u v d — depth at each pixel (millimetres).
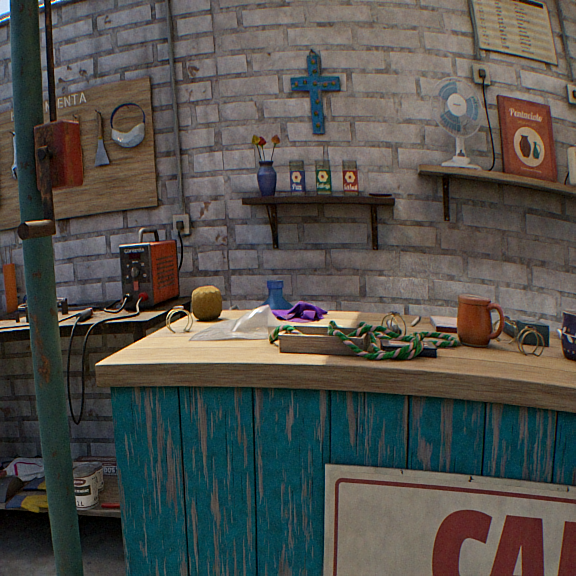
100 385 1290
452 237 2309
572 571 1074
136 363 1249
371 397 1130
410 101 2169
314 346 1201
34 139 1074
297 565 1290
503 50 1907
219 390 1229
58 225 2886
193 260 2737
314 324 1528
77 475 2581
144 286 2424
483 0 1846
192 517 1337
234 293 2723
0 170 2860
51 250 1177
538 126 1924
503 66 1944
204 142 2533
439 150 2202
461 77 2044
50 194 1072
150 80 2504
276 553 1298
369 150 2310
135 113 2562
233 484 1282
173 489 1332
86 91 2591
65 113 2659
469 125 2111
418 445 1126
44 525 3154
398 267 2441
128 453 1340
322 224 2490
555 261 2159
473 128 2109
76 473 2586
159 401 1279
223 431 1253
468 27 1938
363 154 2325
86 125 2651
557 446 1022
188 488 1319
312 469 1215
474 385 1034
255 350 1267
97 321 2298
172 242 2596
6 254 3026
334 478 1199
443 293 2402
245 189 2550
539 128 1925
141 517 1379
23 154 1094
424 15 1994
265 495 1266
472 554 1145
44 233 1065
